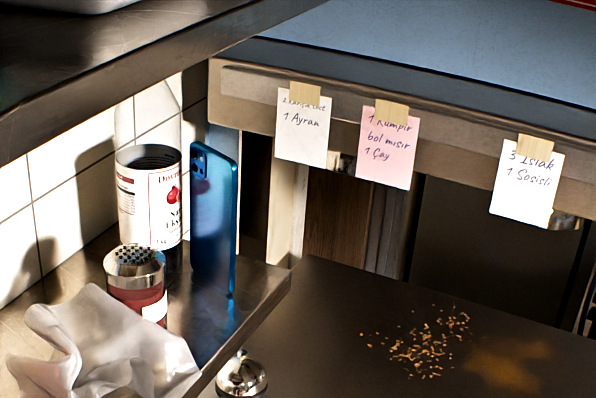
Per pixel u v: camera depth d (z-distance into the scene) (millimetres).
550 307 2591
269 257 1559
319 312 1422
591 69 879
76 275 901
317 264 1551
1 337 802
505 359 1343
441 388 1272
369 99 900
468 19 911
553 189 861
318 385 1262
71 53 446
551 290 2555
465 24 916
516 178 874
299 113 947
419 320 1420
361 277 1523
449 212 2564
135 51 455
